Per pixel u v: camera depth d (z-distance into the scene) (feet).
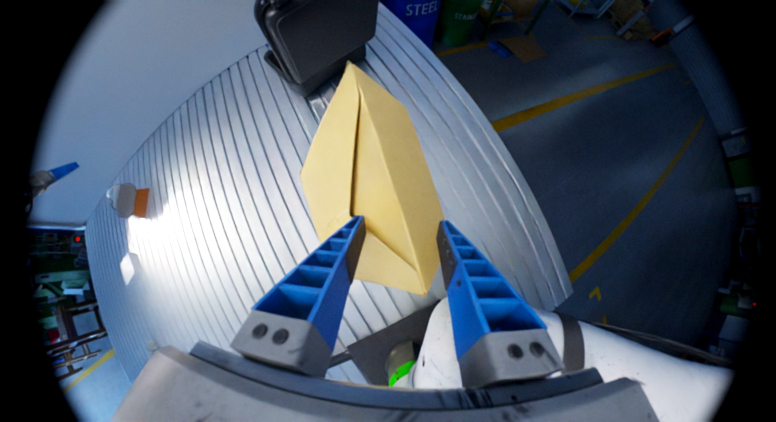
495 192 1.340
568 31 4.628
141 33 0.598
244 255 1.287
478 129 1.370
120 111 0.901
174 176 1.318
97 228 1.262
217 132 1.348
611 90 4.470
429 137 1.358
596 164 4.228
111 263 1.242
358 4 0.756
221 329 1.250
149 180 1.312
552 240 1.324
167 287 1.251
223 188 1.336
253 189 1.319
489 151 1.359
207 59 1.177
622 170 4.248
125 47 0.579
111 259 1.245
